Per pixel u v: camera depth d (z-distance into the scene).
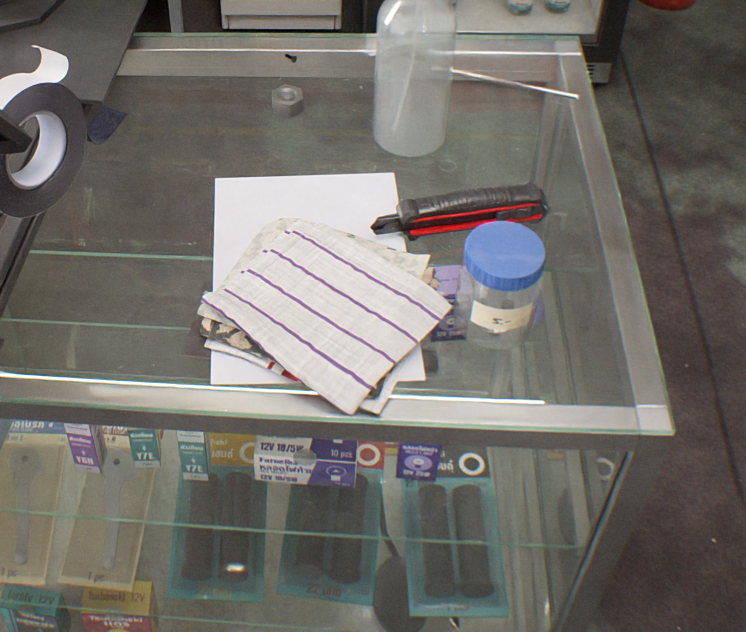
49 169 0.688
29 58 1.118
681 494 1.713
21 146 0.641
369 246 0.904
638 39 2.636
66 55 1.115
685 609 1.566
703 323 1.968
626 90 2.495
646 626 1.556
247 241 0.955
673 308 2.003
